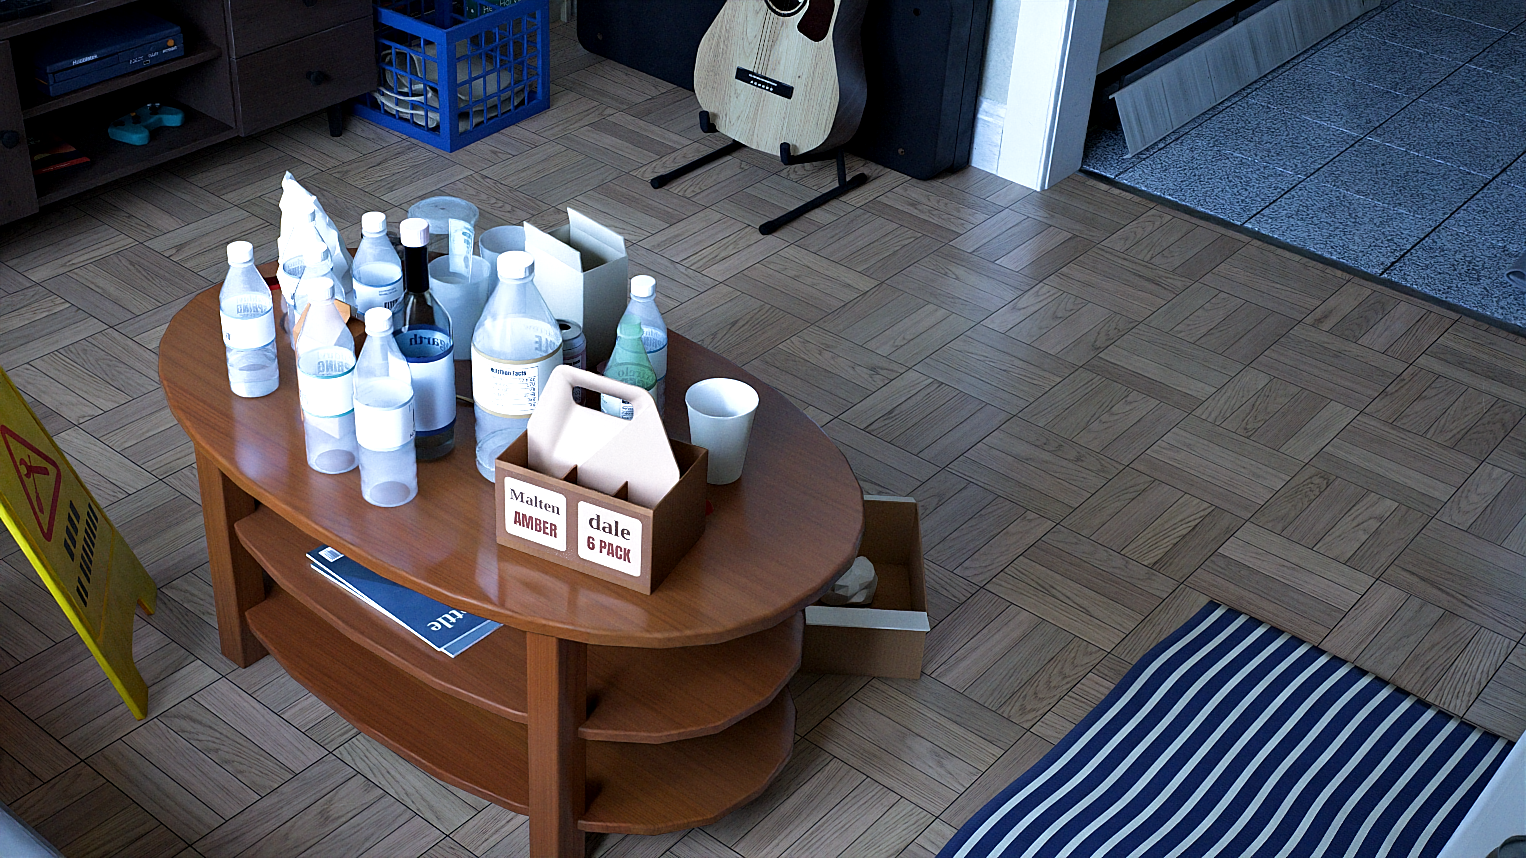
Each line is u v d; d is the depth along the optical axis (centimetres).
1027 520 307.8
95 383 326.0
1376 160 434.1
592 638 208.0
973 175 415.4
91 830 239.9
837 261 378.5
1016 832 247.3
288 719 258.8
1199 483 319.6
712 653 236.5
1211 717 268.8
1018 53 399.5
